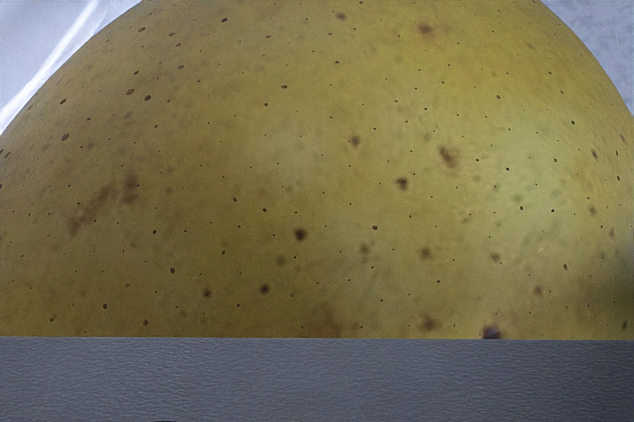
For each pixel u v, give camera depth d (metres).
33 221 0.177
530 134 0.177
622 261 0.179
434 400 0.114
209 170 0.171
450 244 0.169
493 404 0.113
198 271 0.167
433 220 0.169
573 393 0.115
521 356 0.120
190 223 0.169
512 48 0.183
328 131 0.172
